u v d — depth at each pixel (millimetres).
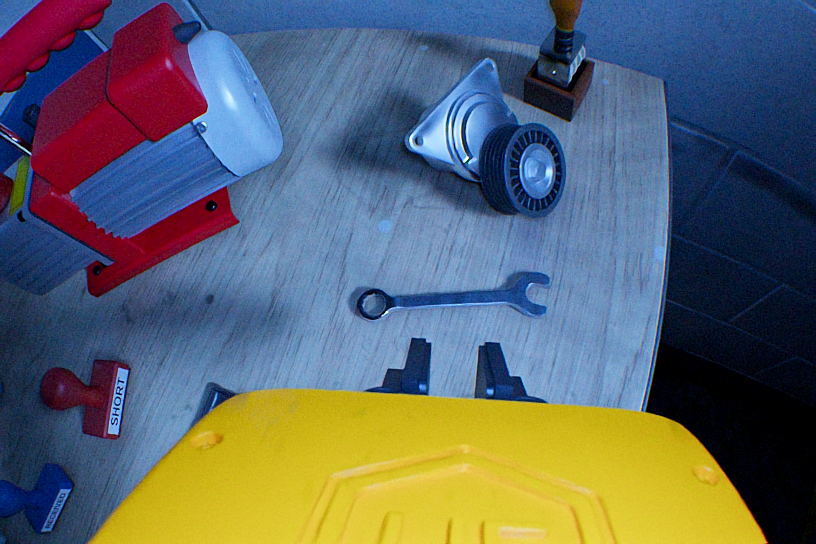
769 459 756
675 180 373
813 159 203
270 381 303
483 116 232
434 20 335
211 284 338
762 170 269
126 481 326
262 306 318
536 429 67
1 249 285
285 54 378
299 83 361
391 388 120
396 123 317
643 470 53
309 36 375
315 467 62
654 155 244
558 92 252
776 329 479
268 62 382
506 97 292
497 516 50
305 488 58
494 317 264
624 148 253
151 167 262
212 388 307
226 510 54
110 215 283
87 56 470
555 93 254
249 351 314
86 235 301
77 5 156
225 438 72
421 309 280
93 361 364
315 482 59
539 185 242
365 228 305
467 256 278
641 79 256
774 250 349
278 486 58
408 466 60
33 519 329
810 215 259
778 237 326
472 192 285
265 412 80
